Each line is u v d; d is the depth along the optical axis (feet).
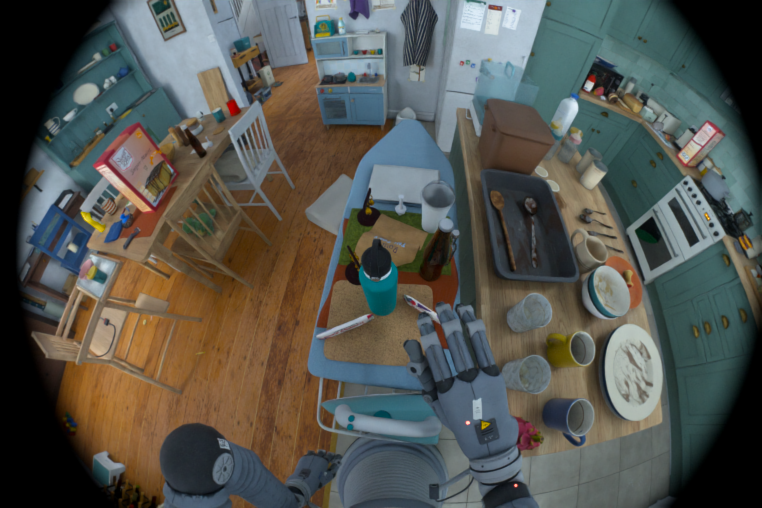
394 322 1.840
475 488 2.993
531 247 2.076
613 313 1.523
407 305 1.911
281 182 6.704
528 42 3.772
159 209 3.104
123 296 4.678
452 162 3.917
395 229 2.270
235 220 4.248
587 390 1.402
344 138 7.778
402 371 1.660
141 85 5.684
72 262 3.588
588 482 2.700
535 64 4.409
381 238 2.067
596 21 2.939
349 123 7.713
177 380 3.773
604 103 4.530
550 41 3.781
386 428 1.136
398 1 4.692
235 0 10.812
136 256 2.621
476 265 2.063
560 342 1.454
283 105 9.509
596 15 2.822
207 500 0.522
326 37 5.340
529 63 4.417
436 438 1.271
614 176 6.138
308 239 5.652
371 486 2.079
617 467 2.715
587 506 2.412
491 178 2.376
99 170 2.006
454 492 2.982
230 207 4.307
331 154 7.316
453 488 3.025
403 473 2.312
